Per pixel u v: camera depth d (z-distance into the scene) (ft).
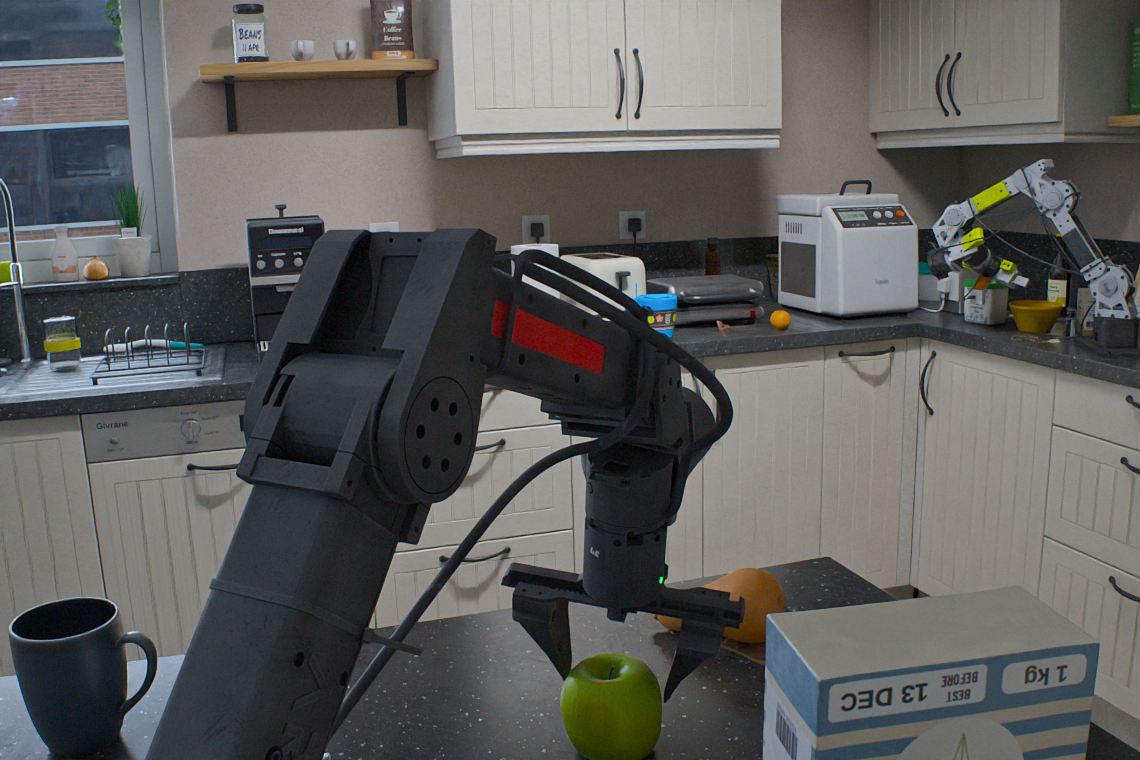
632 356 2.043
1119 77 8.138
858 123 10.539
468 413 1.430
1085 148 9.254
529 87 8.231
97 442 7.026
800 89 10.276
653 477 2.144
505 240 9.655
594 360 1.884
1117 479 6.843
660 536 2.233
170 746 1.209
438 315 1.352
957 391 8.471
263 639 1.230
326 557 1.270
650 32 8.445
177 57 8.519
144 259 8.805
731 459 8.538
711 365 8.328
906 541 9.241
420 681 2.834
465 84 8.077
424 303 1.374
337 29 8.869
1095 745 2.339
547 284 1.586
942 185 10.977
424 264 1.410
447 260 1.396
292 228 7.515
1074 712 1.458
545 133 8.398
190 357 8.344
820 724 1.399
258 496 1.346
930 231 10.974
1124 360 6.868
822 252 9.147
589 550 2.267
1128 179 8.799
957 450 8.532
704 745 2.461
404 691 2.779
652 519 2.190
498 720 2.615
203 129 8.688
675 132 8.728
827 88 10.364
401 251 1.502
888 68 10.130
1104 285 7.120
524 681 2.819
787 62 10.182
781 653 1.537
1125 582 6.824
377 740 2.531
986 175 10.626
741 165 10.230
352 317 1.561
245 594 1.271
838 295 8.968
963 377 8.380
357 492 1.326
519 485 2.013
